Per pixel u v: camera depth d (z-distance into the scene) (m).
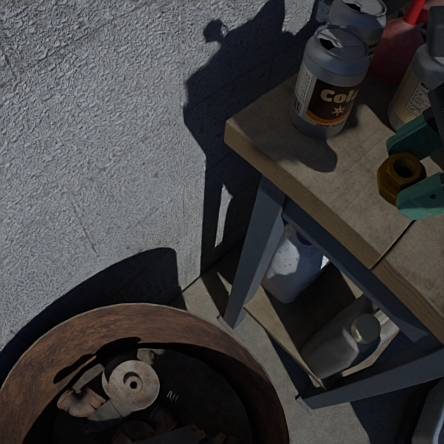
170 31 0.441
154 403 0.888
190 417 0.876
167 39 0.448
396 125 0.440
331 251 0.556
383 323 0.732
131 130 0.536
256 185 1.063
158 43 0.444
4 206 0.463
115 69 0.430
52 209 0.538
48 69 0.366
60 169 0.491
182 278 1.192
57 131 0.440
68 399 0.770
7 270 0.558
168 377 0.910
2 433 0.645
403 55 0.461
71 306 0.796
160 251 0.922
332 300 1.013
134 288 0.973
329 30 0.356
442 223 0.408
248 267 0.812
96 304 0.879
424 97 0.380
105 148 0.525
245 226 1.268
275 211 0.590
